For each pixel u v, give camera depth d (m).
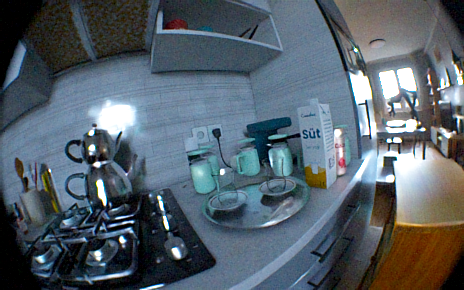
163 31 0.358
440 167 0.163
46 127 0.274
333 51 0.470
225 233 0.264
